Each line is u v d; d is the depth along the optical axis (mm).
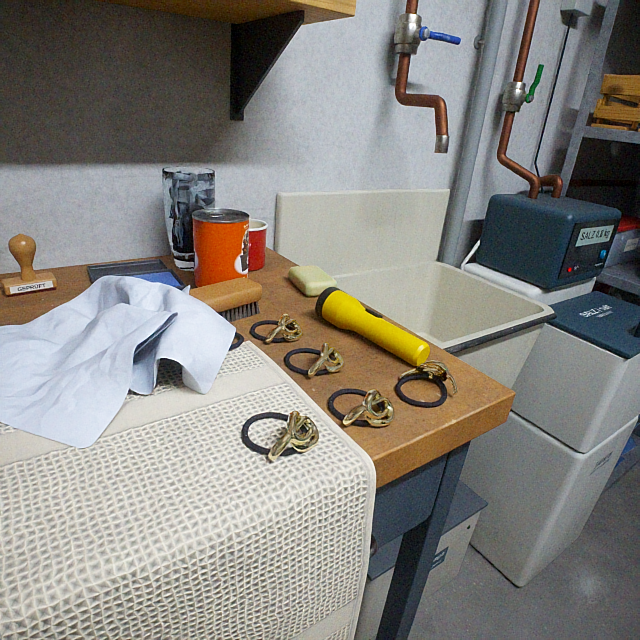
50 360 430
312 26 741
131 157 669
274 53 601
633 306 1097
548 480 1049
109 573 245
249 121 749
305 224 876
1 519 267
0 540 254
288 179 837
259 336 512
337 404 414
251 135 761
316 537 331
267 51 615
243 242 583
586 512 1247
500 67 1029
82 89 597
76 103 600
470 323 1064
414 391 445
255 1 511
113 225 694
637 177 1614
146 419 367
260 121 760
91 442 332
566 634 1080
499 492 1177
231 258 577
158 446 340
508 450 1130
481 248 1124
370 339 518
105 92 614
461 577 1211
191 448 341
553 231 963
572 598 1171
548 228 971
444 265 1113
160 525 276
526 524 1122
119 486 301
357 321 524
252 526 291
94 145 634
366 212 952
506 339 829
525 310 947
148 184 699
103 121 628
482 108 974
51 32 551
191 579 275
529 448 1078
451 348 705
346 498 336
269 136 780
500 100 1074
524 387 1060
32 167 601
